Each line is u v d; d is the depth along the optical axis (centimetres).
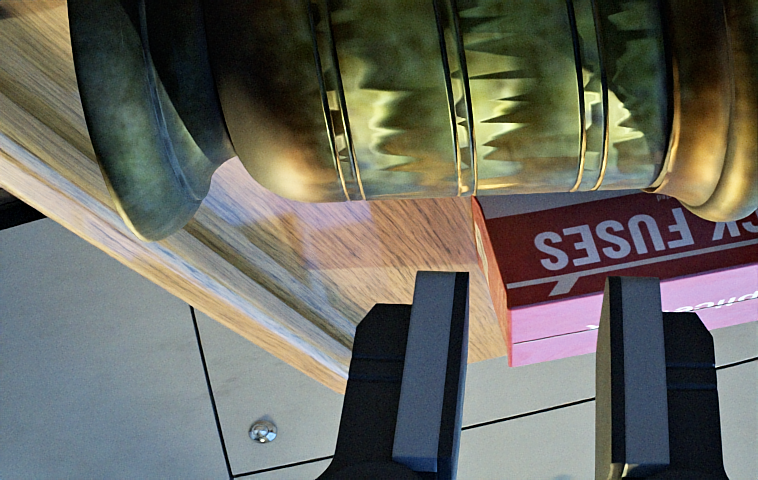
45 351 163.3
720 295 40.9
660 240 38.8
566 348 44.1
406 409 15.0
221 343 157.6
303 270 45.0
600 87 19.3
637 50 18.9
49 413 159.3
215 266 40.2
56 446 157.1
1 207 182.2
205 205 38.0
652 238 38.9
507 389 146.3
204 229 39.8
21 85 29.1
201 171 22.0
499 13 18.9
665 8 18.7
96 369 160.3
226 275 41.0
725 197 20.7
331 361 51.4
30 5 25.9
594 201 39.7
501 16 18.9
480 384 147.3
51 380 161.2
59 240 169.9
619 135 20.0
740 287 40.4
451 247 45.2
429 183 21.2
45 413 159.5
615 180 21.4
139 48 19.4
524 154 20.4
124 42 19.2
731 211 21.1
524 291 38.5
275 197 38.3
